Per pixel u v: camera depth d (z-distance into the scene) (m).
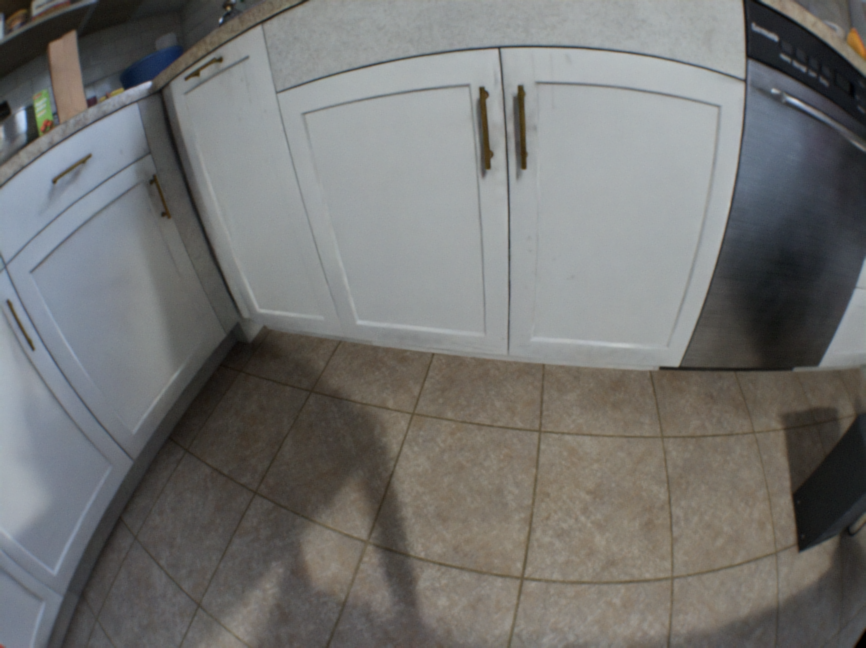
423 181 0.624
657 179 0.473
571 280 0.642
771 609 0.202
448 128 0.552
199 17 1.037
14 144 0.279
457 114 0.533
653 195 0.491
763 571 0.285
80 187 0.483
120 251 0.634
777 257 0.416
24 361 0.348
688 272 0.537
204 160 0.743
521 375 0.888
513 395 0.844
